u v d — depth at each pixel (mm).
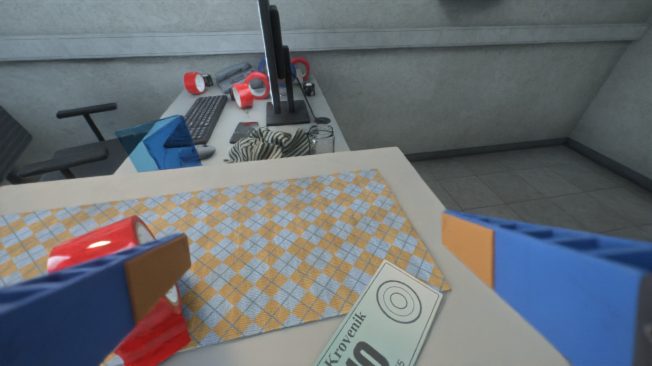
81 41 1181
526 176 1955
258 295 256
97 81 1331
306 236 317
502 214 1627
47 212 347
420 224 338
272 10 729
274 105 746
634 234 1502
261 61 1272
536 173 1988
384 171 434
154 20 1224
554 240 60
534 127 2153
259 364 212
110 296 65
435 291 259
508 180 1913
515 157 2172
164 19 1229
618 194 1792
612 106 1971
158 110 1479
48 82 1292
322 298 254
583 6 1595
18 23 1137
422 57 1593
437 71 1670
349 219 340
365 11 1376
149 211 350
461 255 92
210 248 302
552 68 1829
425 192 391
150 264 79
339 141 861
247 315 241
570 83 1943
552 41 1647
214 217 342
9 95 1294
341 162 456
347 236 317
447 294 261
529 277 63
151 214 346
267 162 454
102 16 1178
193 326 233
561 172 2000
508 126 2088
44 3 1114
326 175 419
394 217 344
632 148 1885
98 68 1298
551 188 1840
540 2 1528
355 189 391
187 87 1165
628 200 1742
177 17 1234
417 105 1798
